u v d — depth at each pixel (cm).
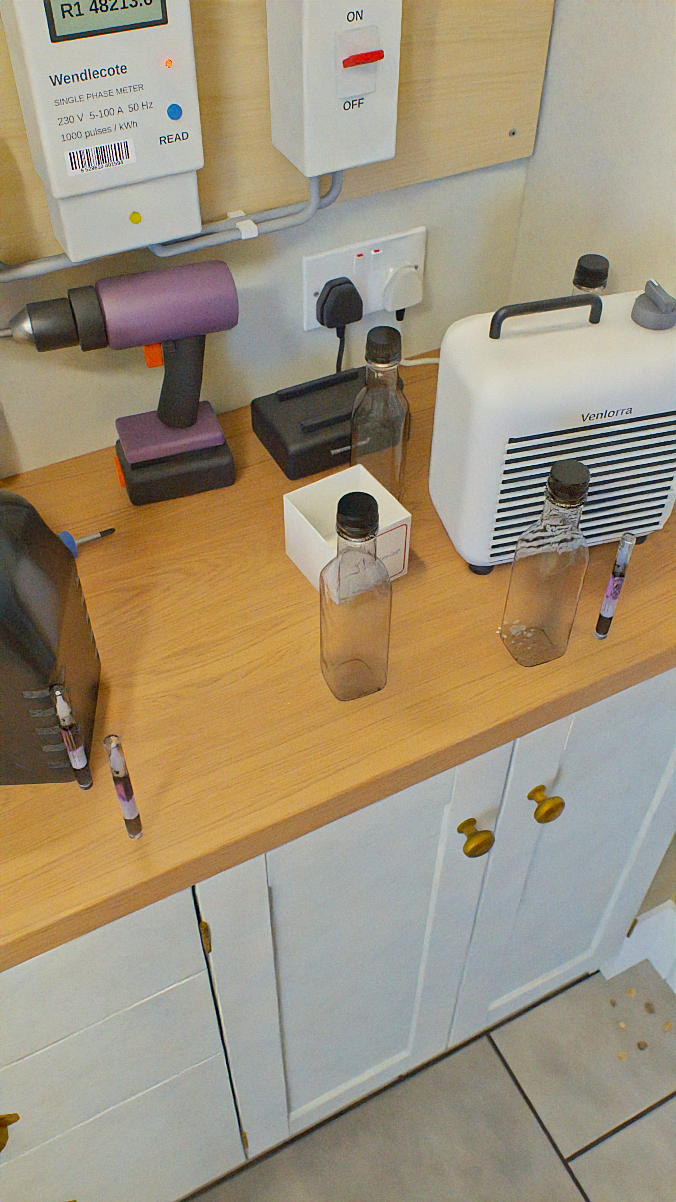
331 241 107.9
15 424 104.6
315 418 106.4
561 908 132.8
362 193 103.6
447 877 105.9
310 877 93.2
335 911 100.7
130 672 91.0
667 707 105.7
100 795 82.6
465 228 115.0
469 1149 148.4
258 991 102.4
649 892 151.0
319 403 109.9
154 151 84.7
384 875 100.5
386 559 96.1
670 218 97.0
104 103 80.3
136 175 85.3
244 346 111.5
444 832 98.9
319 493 98.0
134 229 89.2
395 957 116.6
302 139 89.1
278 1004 109.5
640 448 90.7
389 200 107.9
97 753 85.3
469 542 95.1
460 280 119.7
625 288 105.8
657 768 115.8
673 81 91.2
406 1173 146.2
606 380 85.0
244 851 81.9
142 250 98.6
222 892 85.4
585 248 109.3
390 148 93.0
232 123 92.6
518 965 140.3
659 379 86.1
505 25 98.8
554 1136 149.7
